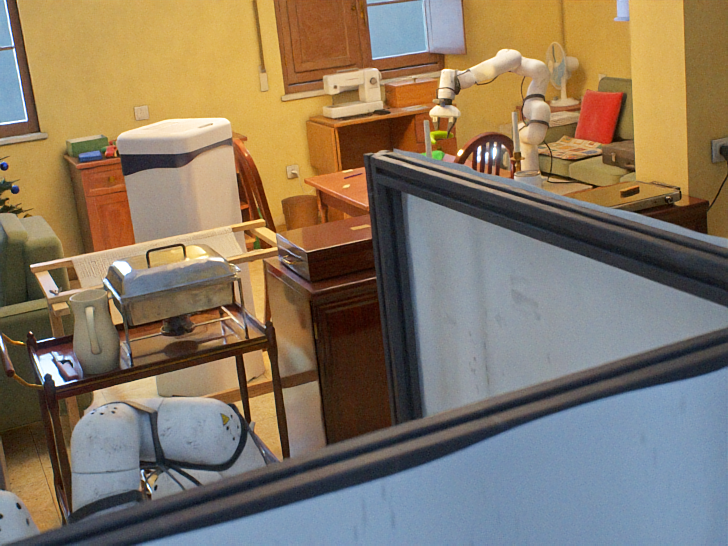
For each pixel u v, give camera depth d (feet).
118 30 20.841
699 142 12.452
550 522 2.296
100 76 20.865
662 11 12.323
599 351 4.070
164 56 21.308
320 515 2.010
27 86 20.493
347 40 22.989
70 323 13.343
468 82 15.533
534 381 4.625
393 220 5.379
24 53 20.358
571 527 2.327
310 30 22.599
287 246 10.972
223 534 1.944
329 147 21.746
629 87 21.810
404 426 2.264
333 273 10.598
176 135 13.800
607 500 2.355
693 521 2.434
